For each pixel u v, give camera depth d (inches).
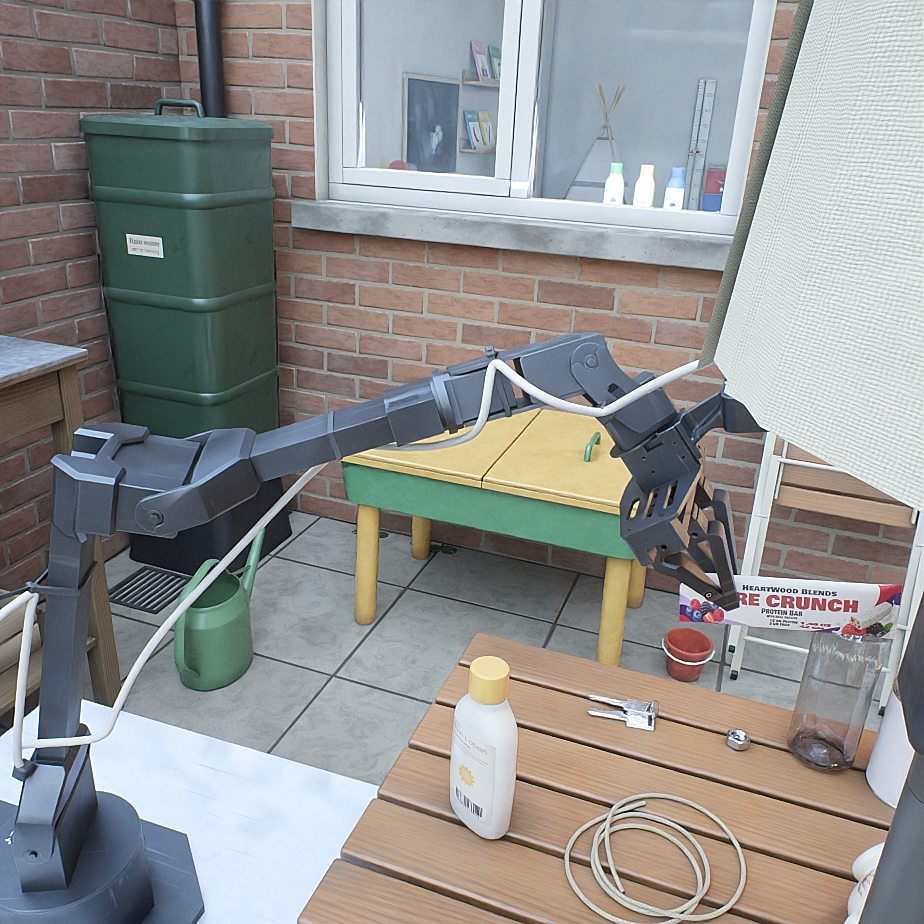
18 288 81.56
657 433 22.45
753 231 14.45
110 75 87.70
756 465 90.64
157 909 28.40
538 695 36.02
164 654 84.06
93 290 90.81
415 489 80.32
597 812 30.11
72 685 24.24
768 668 86.60
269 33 92.26
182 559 97.91
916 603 77.97
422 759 32.15
